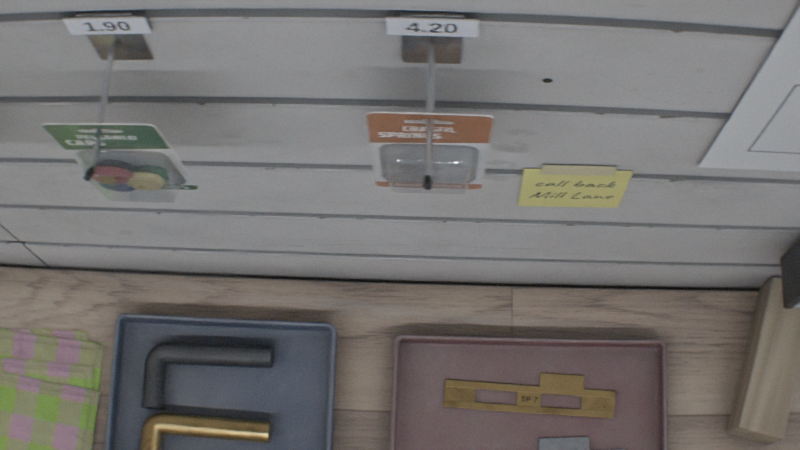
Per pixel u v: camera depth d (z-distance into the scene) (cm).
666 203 71.5
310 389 89.0
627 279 90.6
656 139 61.0
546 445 86.8
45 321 91.6
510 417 87.9
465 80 54.7
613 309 91.2
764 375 84.9
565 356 89.5
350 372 89.8
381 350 90.4
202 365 88.9
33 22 49.5
